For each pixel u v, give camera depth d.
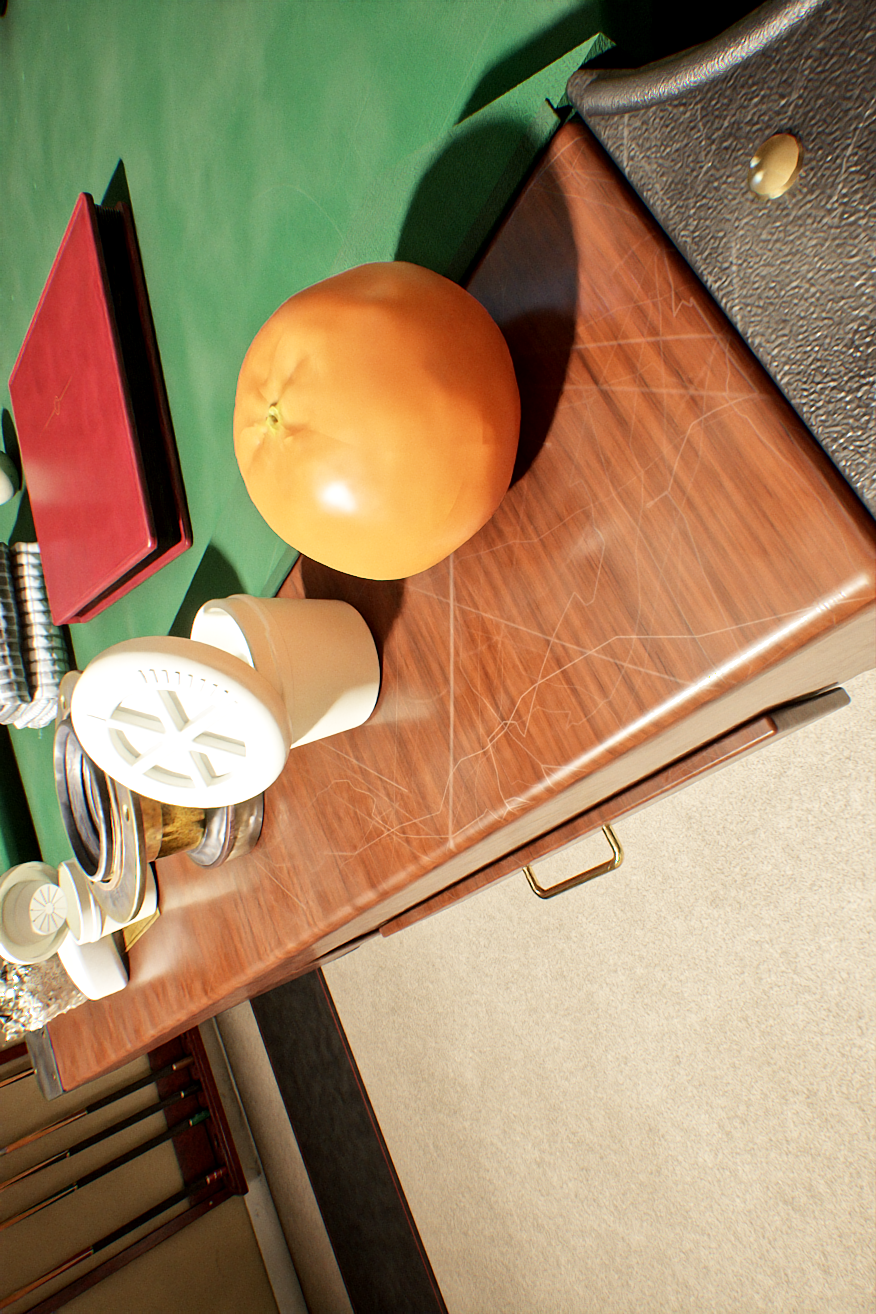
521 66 0.197
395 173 0.179
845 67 0.102
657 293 0.131
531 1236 1.500
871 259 0.103
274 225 0.299
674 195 0.124
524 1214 1.508
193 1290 2.367
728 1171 1.110
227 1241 2.477
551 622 0.161
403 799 0.214
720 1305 1.158
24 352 0.526
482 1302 1.673
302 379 0.131
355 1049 1.963
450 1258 1.751
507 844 0.249
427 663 0.196
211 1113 2.532
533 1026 1.402
